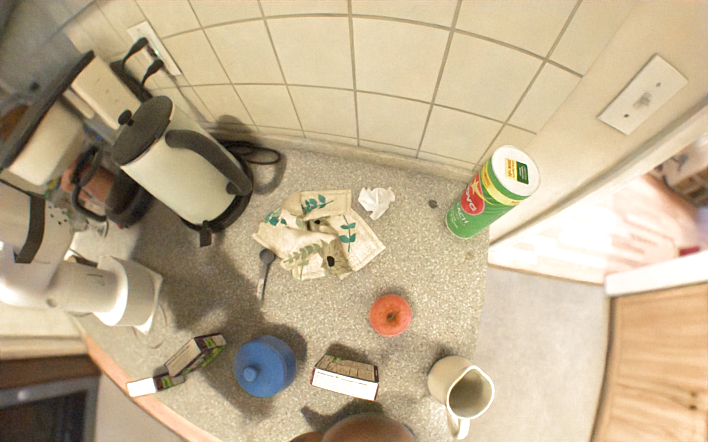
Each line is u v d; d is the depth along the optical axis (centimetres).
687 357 41.1
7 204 7.4
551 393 92.8
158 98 23.0
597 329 104.3
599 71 15.6
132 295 27.8
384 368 30.6
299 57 25.5
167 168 24.2
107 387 86.8
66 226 15.2
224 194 35.2
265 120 39.5
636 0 7.5
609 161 25.6
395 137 36.8
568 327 107.5
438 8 16.7
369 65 25.1
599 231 130.4
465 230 34.5
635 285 87.4
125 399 86.2
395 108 30.9
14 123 26.1
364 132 37.5
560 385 93.9
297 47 24.1
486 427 89.6
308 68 27.1
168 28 20.8
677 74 9.7
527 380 98.2
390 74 25.7
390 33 20.5
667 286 65.4
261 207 40.6
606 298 111.5
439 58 21.9
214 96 34.7
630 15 9.1
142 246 37.6
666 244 121.7
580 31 12.9
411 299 34.5
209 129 44.8
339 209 38.7
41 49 17.9
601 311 108.5
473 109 27.1
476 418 92.4
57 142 17.6
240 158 42.3
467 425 19.8
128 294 27.0
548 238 130.1
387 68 24.9
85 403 69.2
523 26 15.3
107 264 28.5
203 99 35.8
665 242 122.6
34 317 67.7
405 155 40.7
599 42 12.7
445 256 36.9
